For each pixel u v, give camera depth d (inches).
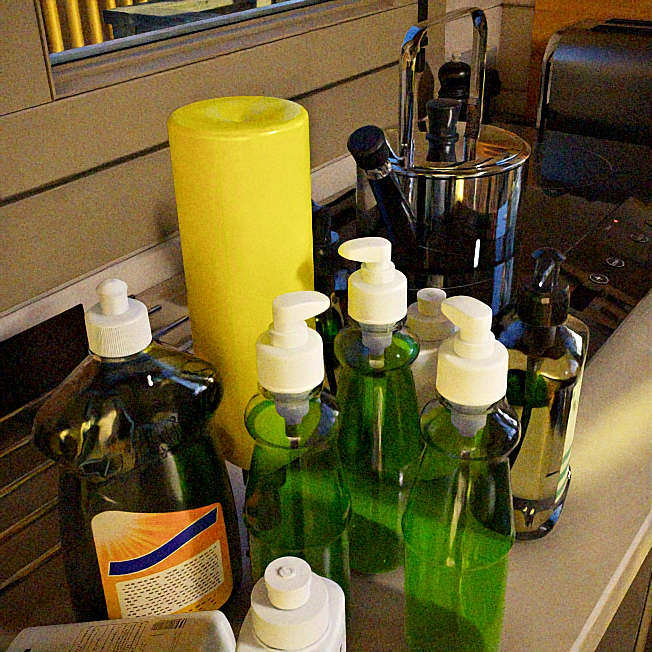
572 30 47.79
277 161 17.34
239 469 25.90
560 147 44.66
